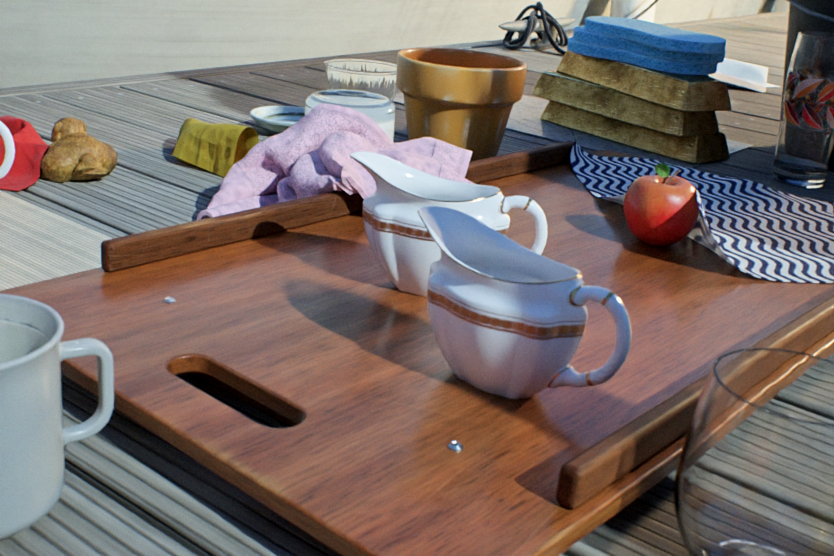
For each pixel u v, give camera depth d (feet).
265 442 1.656
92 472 1.744
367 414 1.772
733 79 6.263
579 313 1.768
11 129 3.493
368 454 1.648
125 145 3.767
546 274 1.896
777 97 6.070
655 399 1.920
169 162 3.600
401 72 3.577
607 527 1.712
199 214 2.870
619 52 4.416
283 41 9.422
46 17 8.274
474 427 1.761
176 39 8.902
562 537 1.486
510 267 1.943
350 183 2.723
